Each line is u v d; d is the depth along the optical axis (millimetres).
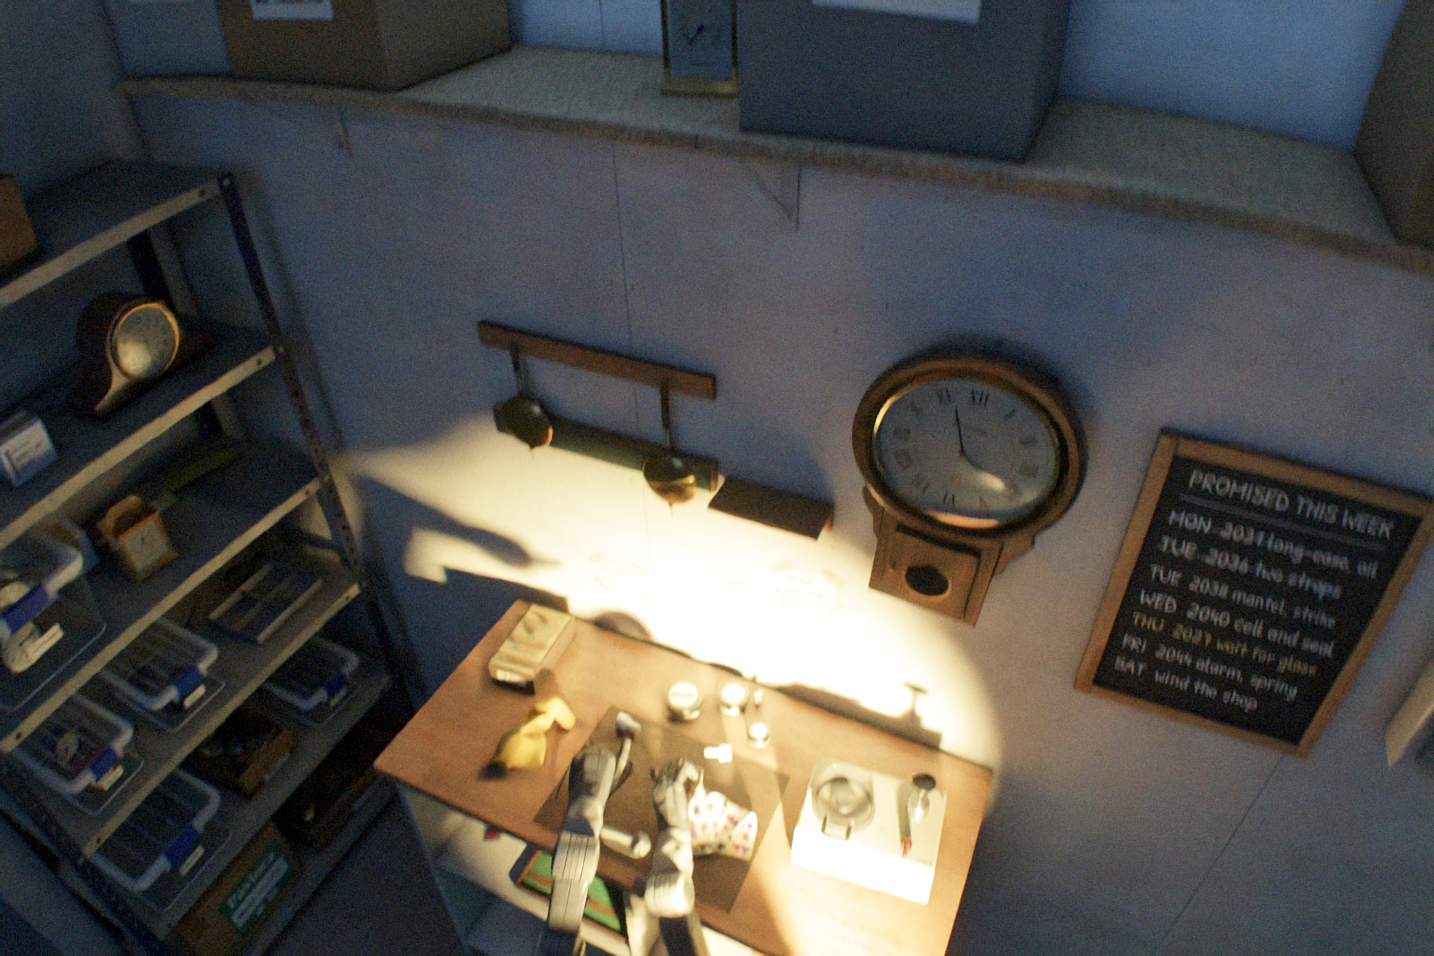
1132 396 1235
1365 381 1076
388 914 2469
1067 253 1165
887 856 1567
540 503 1955
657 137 995
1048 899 1954
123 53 1732
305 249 1820
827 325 1382
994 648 1609
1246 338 1122
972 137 875
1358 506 1160
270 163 1724
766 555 1733
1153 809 1660
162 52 1304
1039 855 1881
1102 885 1848
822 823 1589
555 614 2054
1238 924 1735
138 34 1301
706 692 1946
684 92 1084
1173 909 1795
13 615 1472
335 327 1919
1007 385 1191
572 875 1398
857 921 1552
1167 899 1785
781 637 1852
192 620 2186
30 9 1555
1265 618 1322
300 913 2467
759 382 1502
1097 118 987
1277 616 1311
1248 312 1103
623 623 2074
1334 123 935
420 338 1819
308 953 2374
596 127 1022
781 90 927
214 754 2257
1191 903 1760
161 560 1828
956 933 2190
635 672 1995
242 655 2094
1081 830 1780
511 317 1673
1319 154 917
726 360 1506
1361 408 1097
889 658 1744
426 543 2249
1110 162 872
